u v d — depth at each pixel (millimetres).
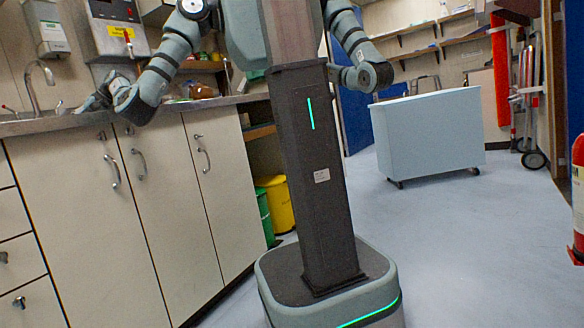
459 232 1556
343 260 877
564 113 1883
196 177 1245
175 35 838
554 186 1868
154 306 1055
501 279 1158
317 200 831
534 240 1361
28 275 775
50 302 810
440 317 1035
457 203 1904
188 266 1183
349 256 884
